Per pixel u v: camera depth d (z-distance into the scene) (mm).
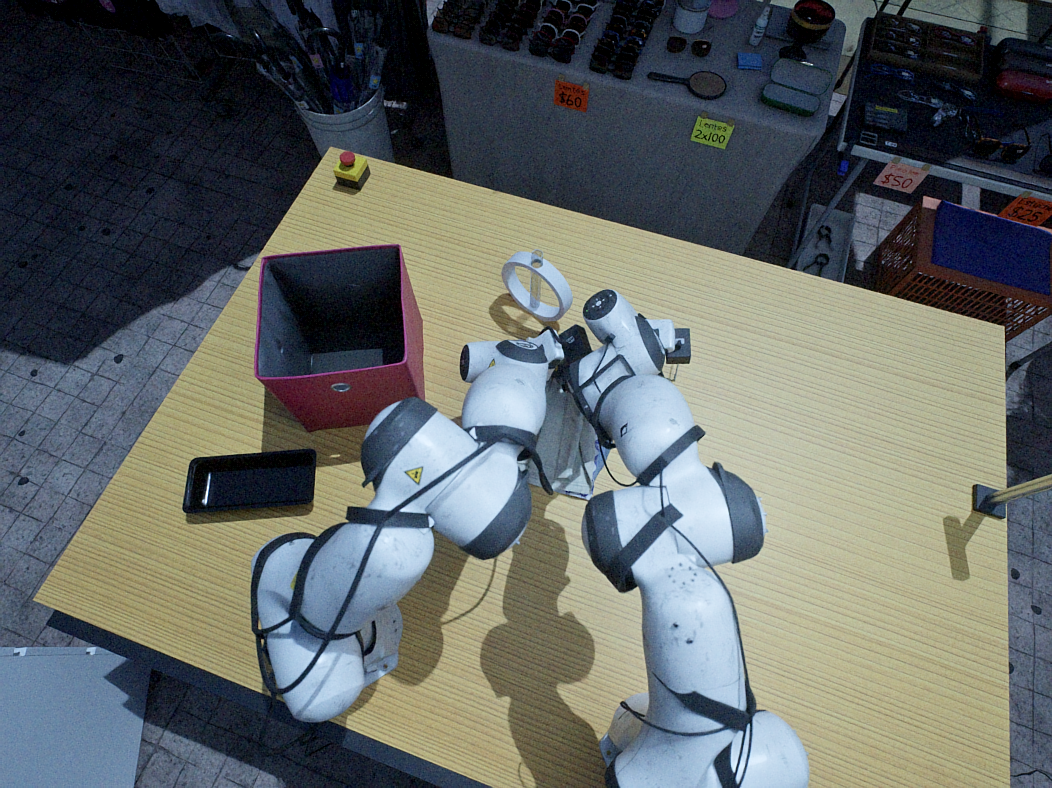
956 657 1071
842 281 2182
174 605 1098
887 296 1404
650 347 957
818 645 1077
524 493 648
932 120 1575
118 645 1071
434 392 1287
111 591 1107
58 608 1094
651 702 661
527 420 663
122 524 1160
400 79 2215
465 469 613
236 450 1227
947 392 1297
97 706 1476
